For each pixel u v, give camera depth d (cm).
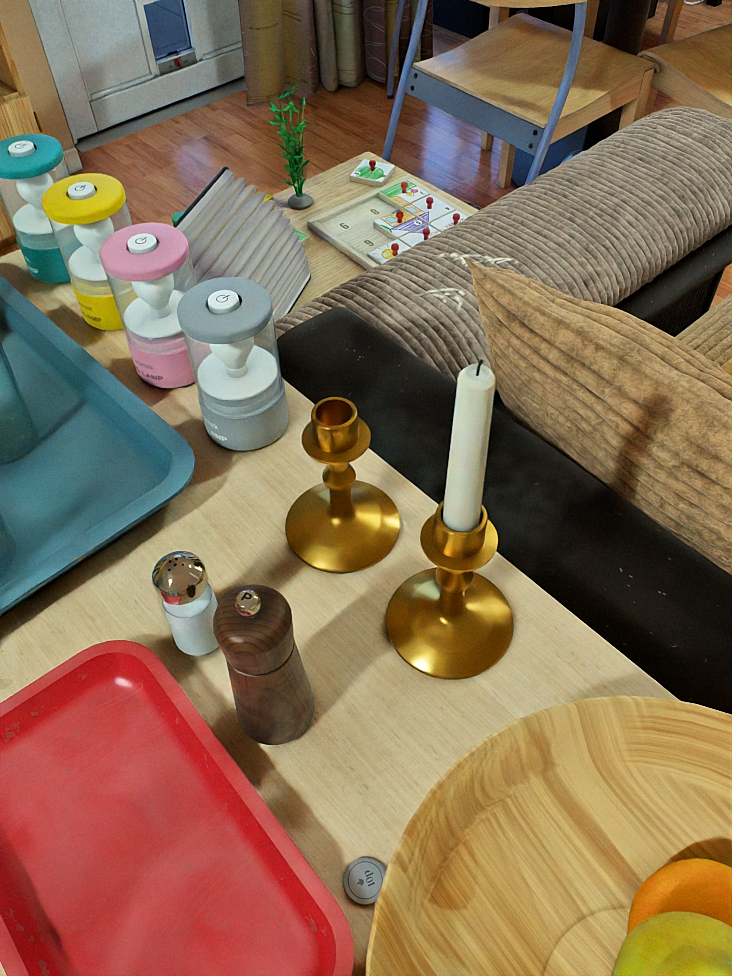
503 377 76.1
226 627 41.1
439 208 137.3
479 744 40.9
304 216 140.0
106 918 43.6
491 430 73.7
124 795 47.8
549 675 52.5
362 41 278.0
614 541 65.5
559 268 101.7
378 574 57.9
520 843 43.1
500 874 42.2
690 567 64.0
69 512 61.7
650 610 61.4
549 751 43.2
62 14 236.3
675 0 263.2
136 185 244.5
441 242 106.7
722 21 315.9
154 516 61.8
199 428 67.9
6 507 62.1
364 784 48.2
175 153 256.9
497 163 248.3
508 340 70.6
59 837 46.4
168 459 61.9
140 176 248.0
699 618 60.7
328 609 56.1
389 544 58.9
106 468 64.5
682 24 314.9
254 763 49.1
